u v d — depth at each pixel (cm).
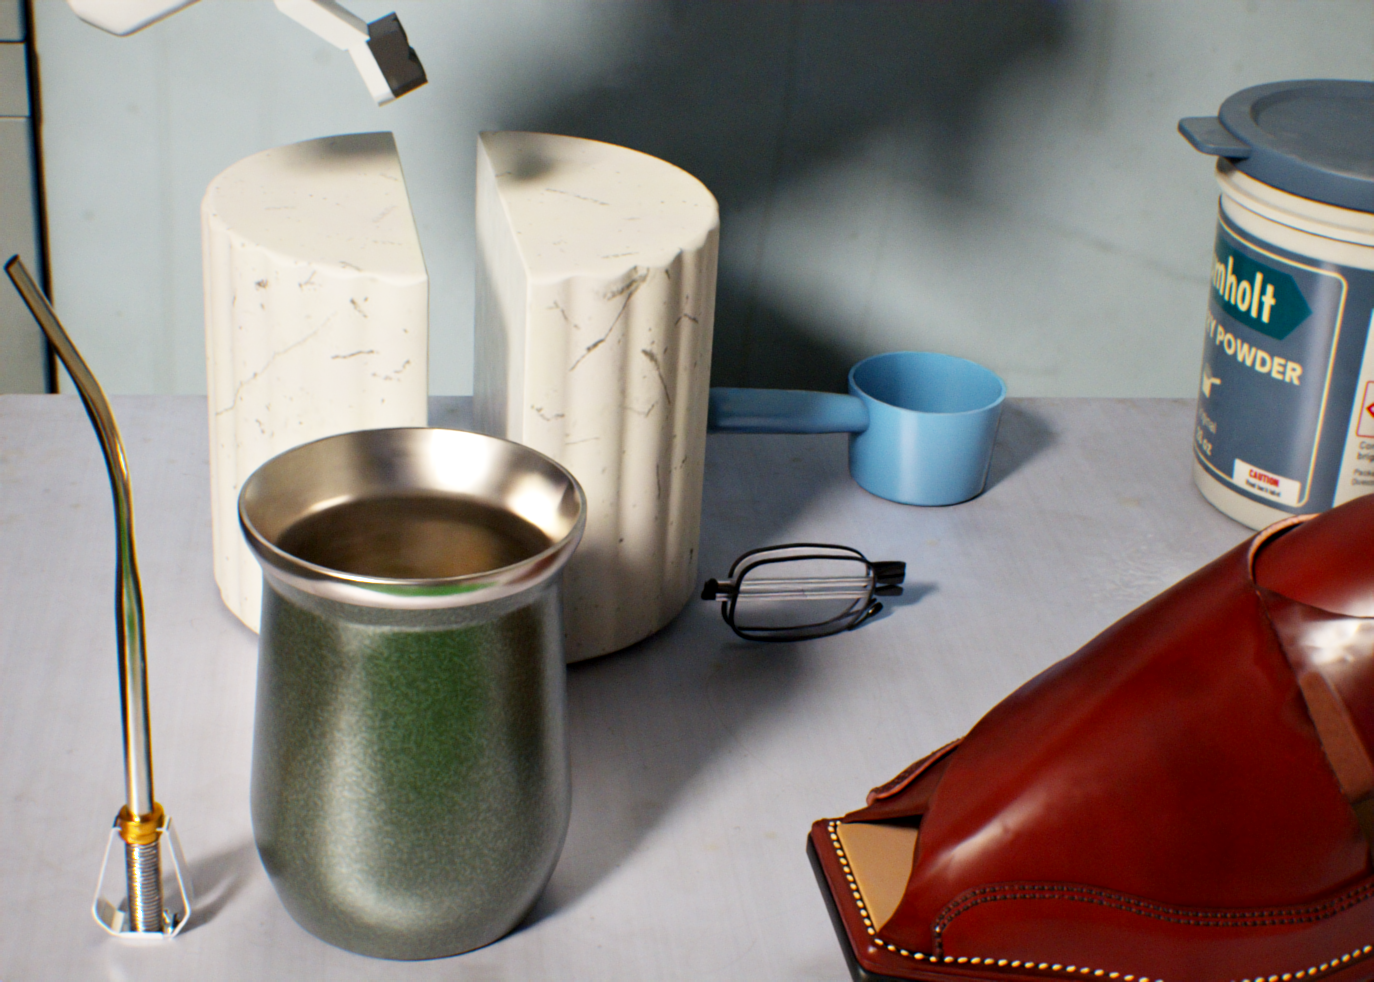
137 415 82.1
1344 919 54.8
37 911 56.8
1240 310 76.7
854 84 87.3
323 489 56.5
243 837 60.0
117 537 51.5
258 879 58.4
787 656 69.8
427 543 58.2
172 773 62.4
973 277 91.4
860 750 65.4
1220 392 78.6
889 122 88.2
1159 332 93.5
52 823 60.0
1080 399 88.2
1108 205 90.8
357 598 50.8
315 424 64.3
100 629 68.9
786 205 89.1
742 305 90.7
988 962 53.3
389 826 53.5
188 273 87.4
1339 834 54.3
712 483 80.0
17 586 70.8
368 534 57.6
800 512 78.4
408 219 65.7
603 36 85.3
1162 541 78.1
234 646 68.5
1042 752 54.2
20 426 80.8
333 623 51.8
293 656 52.9
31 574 71.6
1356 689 53.9
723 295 90.4
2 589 70.6
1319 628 54.3
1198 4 87.6
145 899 55.7
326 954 55.9
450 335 89.8
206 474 78.3
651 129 87.1
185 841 59.7
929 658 70.2
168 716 64.9
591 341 63.8
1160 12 87.6
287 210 65.8
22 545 73.2
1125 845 53.6
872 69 87.2
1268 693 54.1
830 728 66.4
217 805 61.2
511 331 66.3
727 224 89.2
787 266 90.2
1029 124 88.9
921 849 53.9
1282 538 57.0
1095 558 76.7
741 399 75.8
